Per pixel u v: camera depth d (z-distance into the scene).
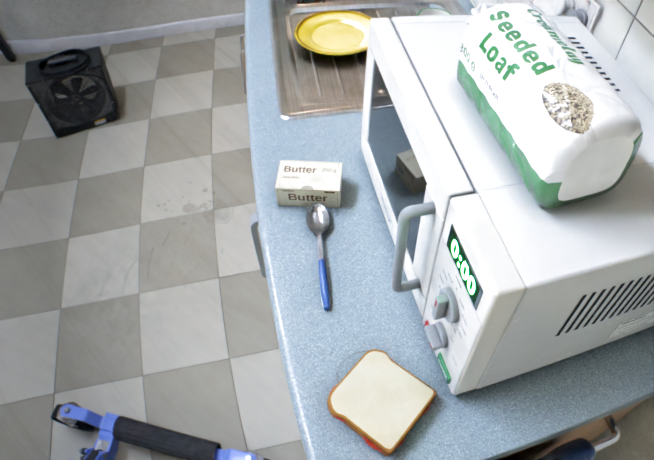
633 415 0.986
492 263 0.459
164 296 1.439
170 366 1.314
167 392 1.264
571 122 0.443
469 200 0.497
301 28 1.008
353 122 0.890
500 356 0.571
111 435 1.055
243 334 1.463
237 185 1.792
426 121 0.551
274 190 0.752
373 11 1.147
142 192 1.635
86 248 1.423
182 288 1.479
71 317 1.269
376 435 0.558
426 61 0.619
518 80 0.480
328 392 0.593
